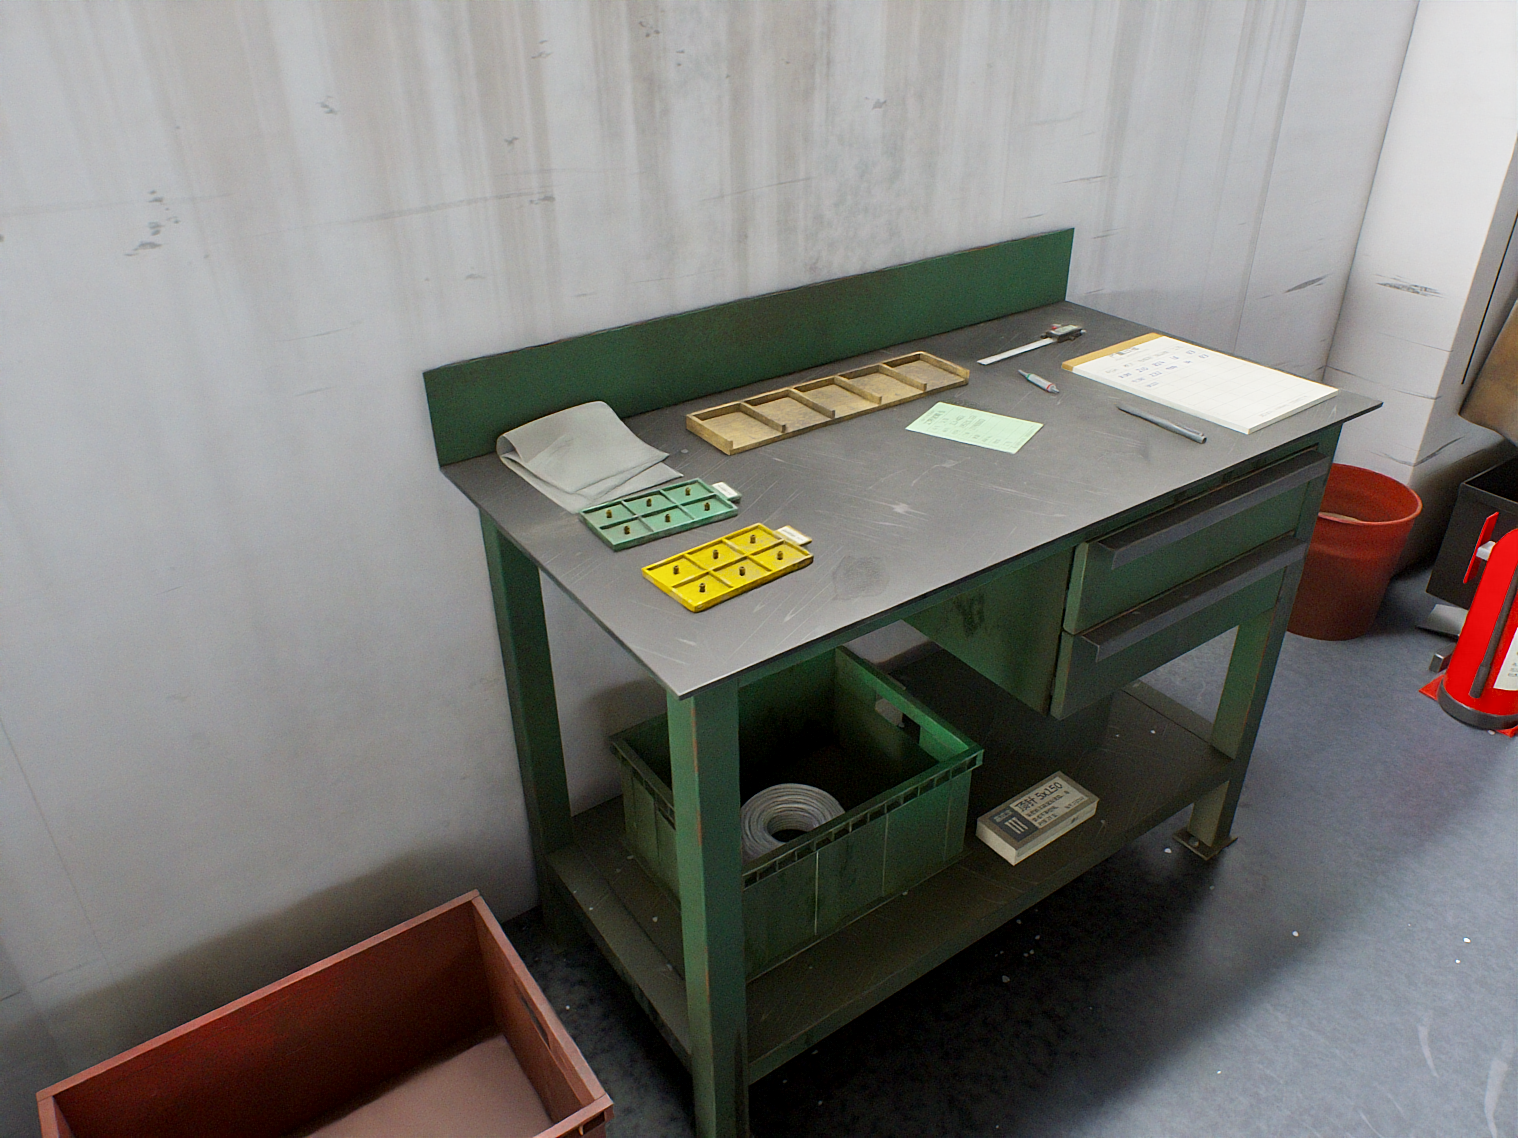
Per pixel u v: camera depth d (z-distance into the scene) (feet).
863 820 4.639
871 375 5.129
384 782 4.980
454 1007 5.013
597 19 4.103
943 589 3.603
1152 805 5.523
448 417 4.339
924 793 4.776
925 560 3.731
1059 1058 5.053
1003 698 6.282
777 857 4.363
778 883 4.498
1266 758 6.802
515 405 4.484
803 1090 4.933
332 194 3.831
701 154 4.581
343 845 4.994
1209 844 6.138
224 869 4.694
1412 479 8.047
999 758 5.842
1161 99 6.038
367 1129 4.755
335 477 4.260
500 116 4.048
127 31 3.310
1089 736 5.987
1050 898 5.869
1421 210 7.399
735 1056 4.238
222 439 3.961
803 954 4.766
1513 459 8.303
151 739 4.272
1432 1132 4.719
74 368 3.600
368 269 4.006
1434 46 7.038
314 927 5.091
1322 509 8.264
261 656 4.390
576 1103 4.264
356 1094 4.889
